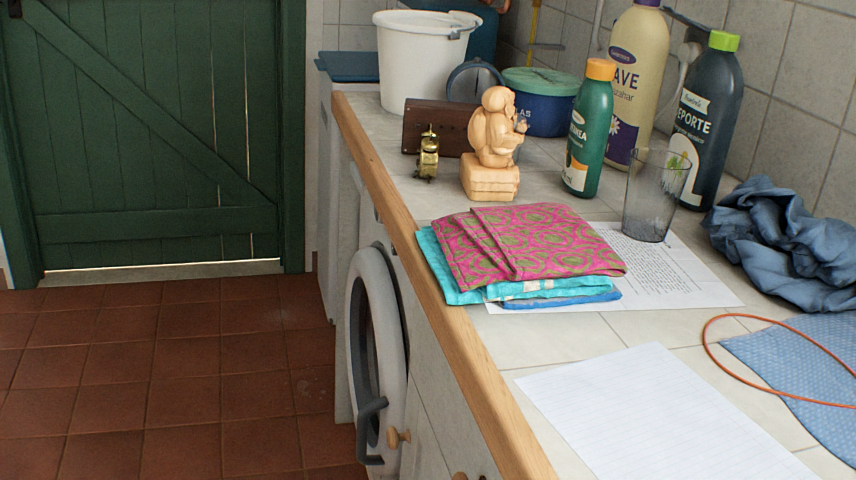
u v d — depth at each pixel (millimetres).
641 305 688
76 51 1952
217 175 2267
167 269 2374
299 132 2176
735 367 601
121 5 1940
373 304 1131
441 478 778
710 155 885
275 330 2106
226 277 2362
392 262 1168
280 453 1639
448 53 1158
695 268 773
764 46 990
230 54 2102
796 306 712
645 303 692
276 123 2252
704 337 638
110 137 2120
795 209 797
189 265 2412
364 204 1404
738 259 775
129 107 2078
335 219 1977
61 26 1905
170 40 2030
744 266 756
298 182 2258
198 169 2253
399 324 1099
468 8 1788
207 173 2254
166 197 2269
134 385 1807
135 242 2314
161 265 2395
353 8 2035
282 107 2132
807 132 921
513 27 1933
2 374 1778
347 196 1448
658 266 770
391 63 1177
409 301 1062
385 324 1097
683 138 921
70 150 2102
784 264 735
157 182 2235
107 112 2080
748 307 702
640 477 471
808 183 926
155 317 2105
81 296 2168
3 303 2083
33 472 1486
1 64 1877
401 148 1031
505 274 657
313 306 2245
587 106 882
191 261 2408
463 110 1000
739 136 1064
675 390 565
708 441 509
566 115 1165
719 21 1087
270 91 2195
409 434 923
